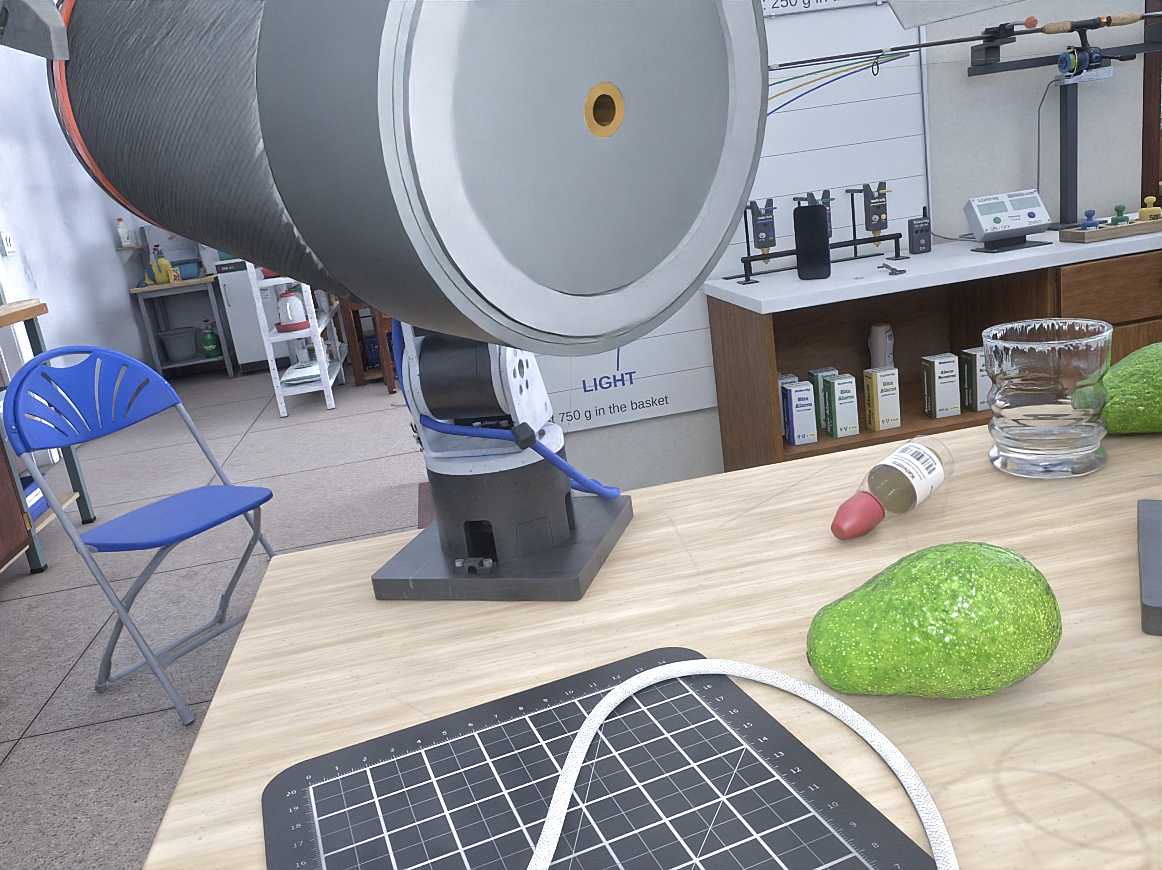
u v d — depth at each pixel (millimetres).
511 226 108
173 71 129
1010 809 352
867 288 2007
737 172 127
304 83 102
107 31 151
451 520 613
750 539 628
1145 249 2088
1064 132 2386
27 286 5128
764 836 353
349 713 484
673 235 125
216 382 6896
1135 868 317
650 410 2462
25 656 2708
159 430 5517
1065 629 467
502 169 105
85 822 1894
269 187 116
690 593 563
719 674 466
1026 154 2473
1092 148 2497
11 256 4998
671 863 346
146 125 143
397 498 3652
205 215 146
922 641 398
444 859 364
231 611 2816
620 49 110
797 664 470
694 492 730
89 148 175
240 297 6870
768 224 2216
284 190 113
